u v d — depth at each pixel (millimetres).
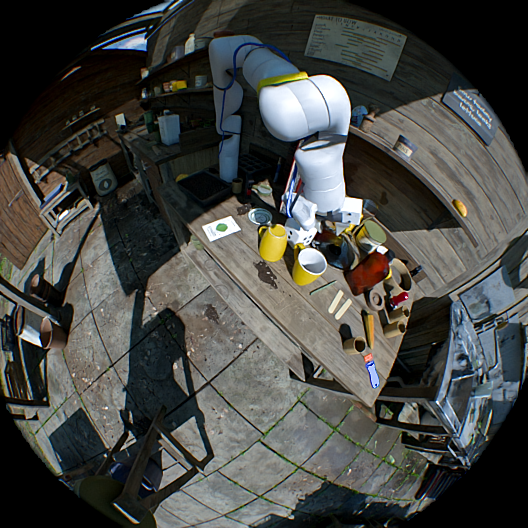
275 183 804
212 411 876
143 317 1109
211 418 849
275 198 734
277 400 973
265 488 562
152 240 1458
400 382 772
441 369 397
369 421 886
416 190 435
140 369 916
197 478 548
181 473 404
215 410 884
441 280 508
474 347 381
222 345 1121
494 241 185
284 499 488
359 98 347
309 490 539
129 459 306
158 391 871
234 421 862
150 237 1478
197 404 884
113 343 950
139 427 681
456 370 442
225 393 957
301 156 183
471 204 242
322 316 485
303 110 107
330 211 255
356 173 609
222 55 129
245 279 510
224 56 132
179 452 494
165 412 765
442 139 211
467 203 257
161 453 451
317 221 334
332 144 153
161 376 931
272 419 897
